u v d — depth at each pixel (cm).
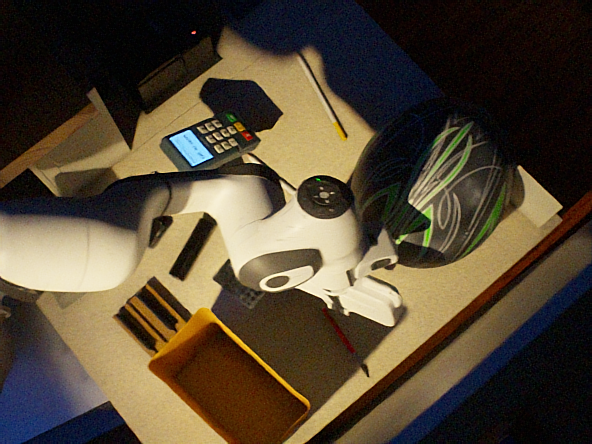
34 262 87.7
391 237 116.6
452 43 237.6
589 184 226.0
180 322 139.7
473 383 57.0
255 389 139.4
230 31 157.2
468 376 57.1
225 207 108.7
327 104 152.2
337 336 141.7
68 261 89.3
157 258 145.5
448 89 233.7
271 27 157.3
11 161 115.1
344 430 154.3
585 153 228.4
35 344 151.1
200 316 121.4
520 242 145.8
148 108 152.6
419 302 143.1
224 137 139.2
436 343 214.8
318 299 143.4
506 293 147.3
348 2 158.7
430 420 56.3
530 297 78.7
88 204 92.7
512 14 240.1
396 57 155.5
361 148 150.7
